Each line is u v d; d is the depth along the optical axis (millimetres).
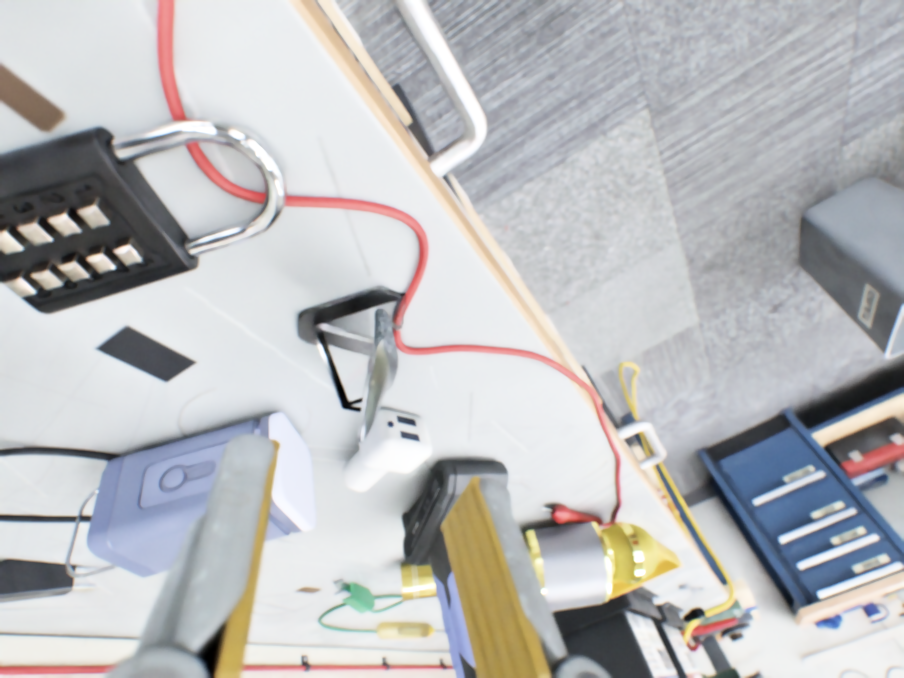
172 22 124
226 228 164
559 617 798
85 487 257
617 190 1308
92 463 244
